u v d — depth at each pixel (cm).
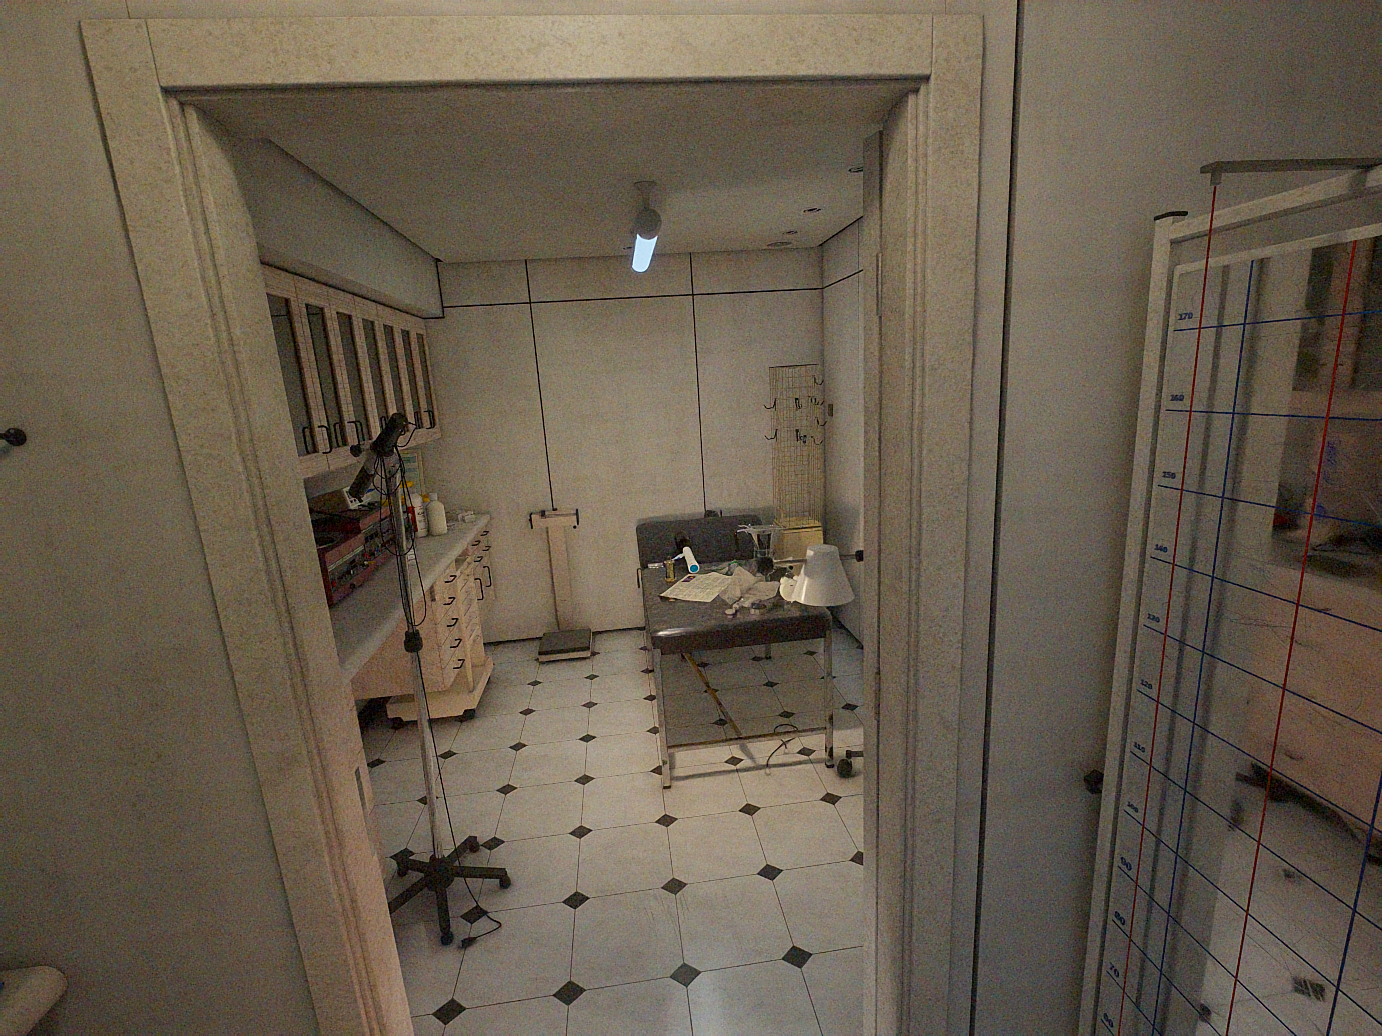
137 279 73.7
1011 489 92.4
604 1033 166.6
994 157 82.2
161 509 79.3
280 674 84.3
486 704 347.4
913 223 83.7
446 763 293.9
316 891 91.7
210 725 85.9
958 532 91.6
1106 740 104.0
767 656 380.7
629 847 233.4
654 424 411.4
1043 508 93.7
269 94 71.4
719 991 176.2
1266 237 88.8
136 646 82.5
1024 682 99.7
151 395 76.5
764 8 75.4
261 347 81.6
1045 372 89.2
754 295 401.6
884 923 114.4
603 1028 167.9
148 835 88.2
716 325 402.8
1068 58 80.6
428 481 402.3
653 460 416.3
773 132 205.7
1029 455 91.6
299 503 87.9
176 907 91.0
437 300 373.5
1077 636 99.1
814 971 180.3
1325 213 89.1
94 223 72.0
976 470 91.1
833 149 225.0
